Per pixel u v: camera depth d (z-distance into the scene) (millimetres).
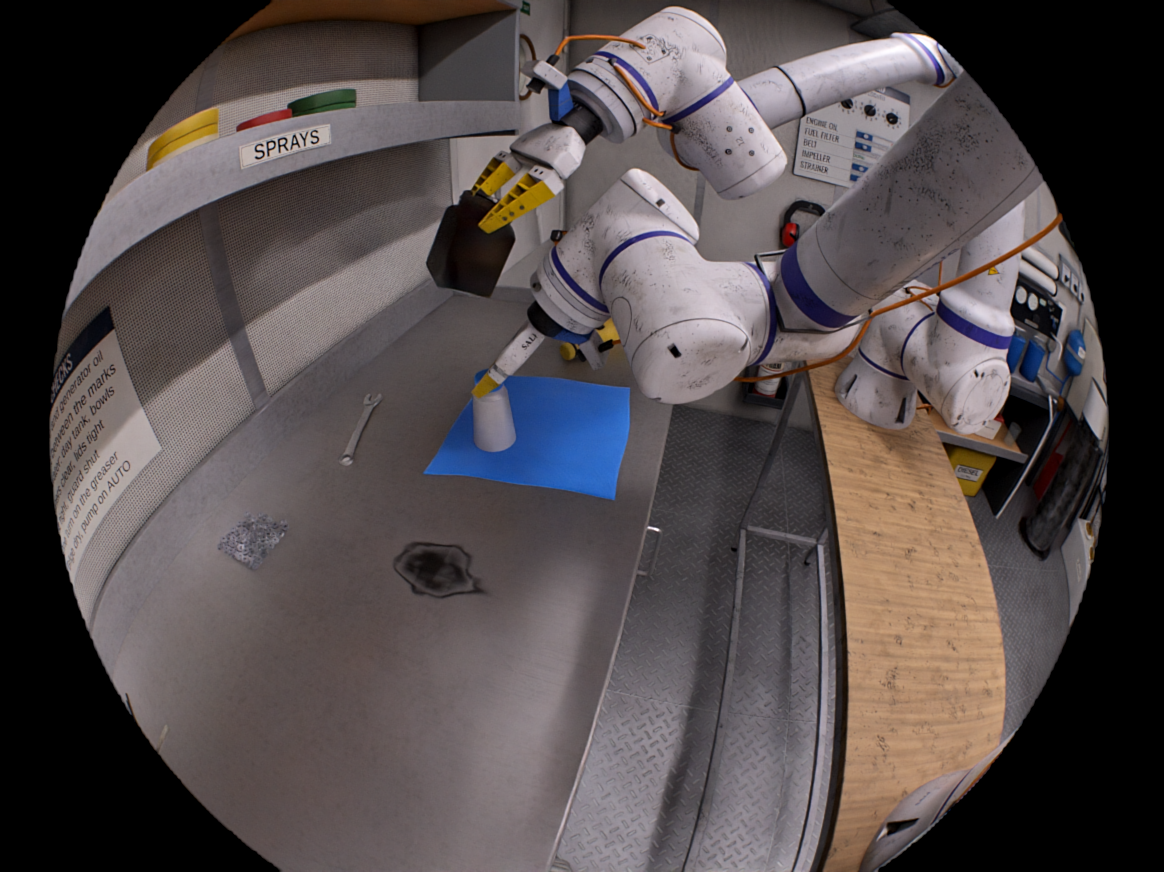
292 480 586
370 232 771
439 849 259
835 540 633
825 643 1168
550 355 871
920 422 867
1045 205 1000
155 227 210
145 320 373
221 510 529
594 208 428
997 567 1446
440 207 977
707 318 335
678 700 1180
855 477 727
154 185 190
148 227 202
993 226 443
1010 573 1405
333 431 676
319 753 311
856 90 462
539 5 1079
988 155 145
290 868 183
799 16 1086
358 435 662
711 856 797
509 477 609
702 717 1135
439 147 897
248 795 247
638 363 362
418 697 373
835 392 941
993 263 242
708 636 1345
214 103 338
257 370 589
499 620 446
